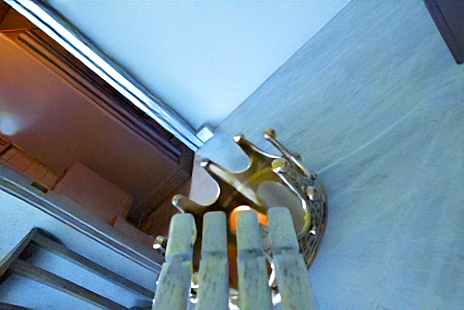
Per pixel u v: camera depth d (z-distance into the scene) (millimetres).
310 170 291
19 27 2879
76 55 507
